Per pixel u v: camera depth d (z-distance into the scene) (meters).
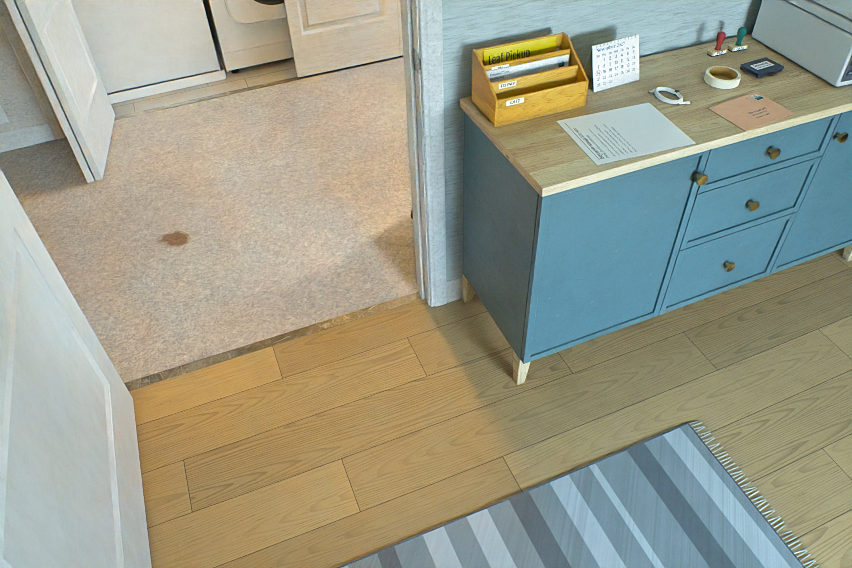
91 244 2.640
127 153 3.123
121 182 2.949
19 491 1.054
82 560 1.228
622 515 1.749
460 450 1.915
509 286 1.889
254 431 1.981
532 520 1.747
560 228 1.640
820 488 1.787
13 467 1.060
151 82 3.520
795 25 1.853
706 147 1.618
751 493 1.786
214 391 2.093
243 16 3.421
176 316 2.336
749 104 1.732
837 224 2.189
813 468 1.832
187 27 3.408
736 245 2.019
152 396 2.084
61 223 2.747
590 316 1.956
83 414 1.518
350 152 3.064
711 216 1.863
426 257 2.182
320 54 3.548
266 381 2.116
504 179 1.702
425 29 1.628
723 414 1.974
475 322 2.275
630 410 1.996
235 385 2.108
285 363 2.168
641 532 1.713
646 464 1.856
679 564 1.648
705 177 1.679
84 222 2.746
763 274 2.194
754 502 1.766
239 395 2.079
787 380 2.056
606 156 1.571
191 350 2.219
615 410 1.998
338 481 1.854
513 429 1.961
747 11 2.012
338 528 1.753
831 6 1.728
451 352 2.182
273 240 2.622
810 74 1.852
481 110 1.732
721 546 1.677
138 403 2.066
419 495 1.816
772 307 2.283
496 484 1.833
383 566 1.670
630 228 1.751
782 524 1.718
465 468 1.872
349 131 3.198
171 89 3.558
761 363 2.108
